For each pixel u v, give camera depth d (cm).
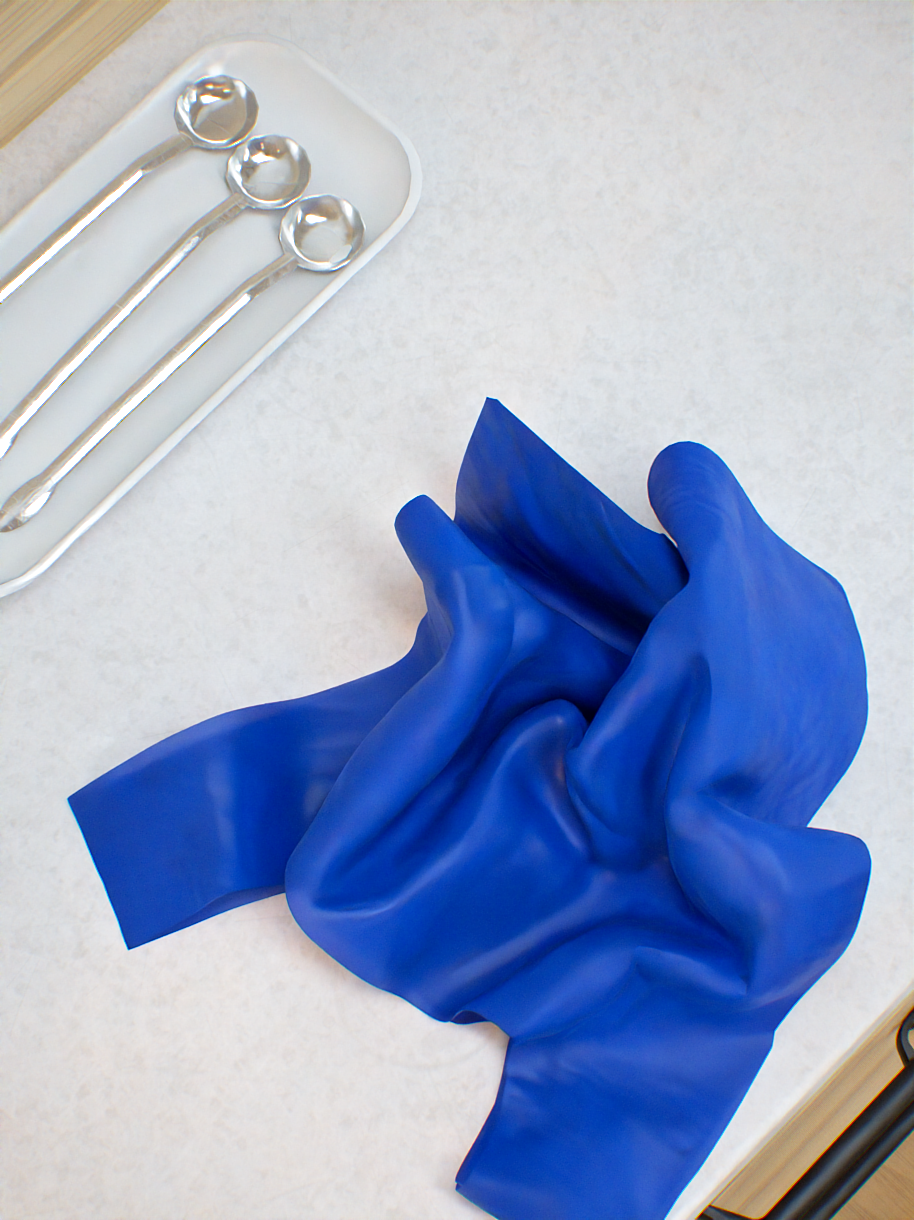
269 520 105.9
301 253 108.4
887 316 107.9
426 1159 98.5
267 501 106.2
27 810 102.7
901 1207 186.6
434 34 112.1
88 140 111.0
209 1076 99.6
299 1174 98.5
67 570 105.5
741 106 110.8
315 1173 98.5
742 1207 145.8
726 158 110.1
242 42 110.4
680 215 109.4
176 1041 100.0
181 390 107.0
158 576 105.4
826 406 106.8
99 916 101.5
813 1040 99.5
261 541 105.7
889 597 104.5
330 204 108.7
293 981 100.6
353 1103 99.2
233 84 110.3
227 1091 99.4
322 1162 98.6
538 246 109.1
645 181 109.9
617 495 105.9
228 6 112.7
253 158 109.6
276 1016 100.2
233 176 109.1
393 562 105.3
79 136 111.1
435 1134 98.8
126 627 104.8
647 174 110.0
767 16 112.0
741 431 106.6
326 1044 99.9
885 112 110.6
